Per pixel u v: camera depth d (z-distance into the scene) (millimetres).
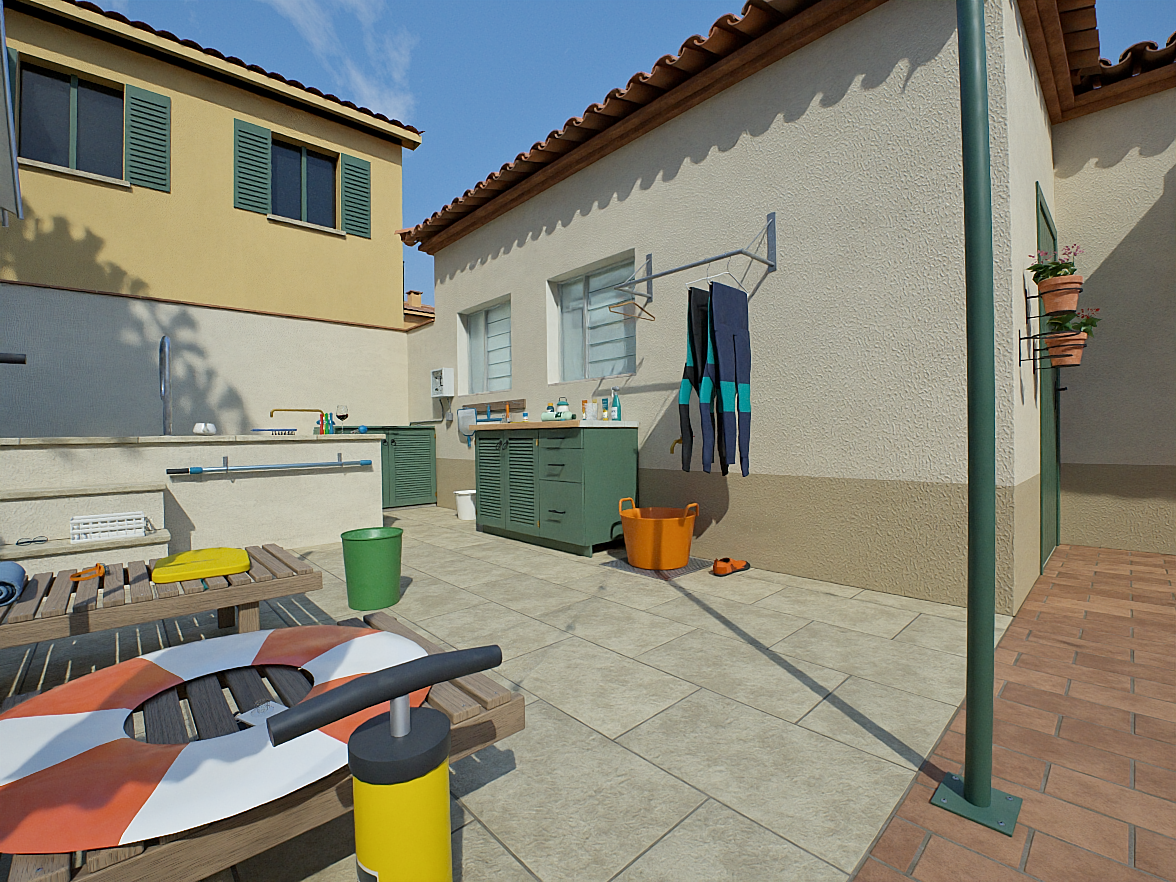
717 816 1053
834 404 2666
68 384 4316
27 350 4141
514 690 1602
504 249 4820
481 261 5115
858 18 2525
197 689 958
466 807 1093
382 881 536
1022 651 1793
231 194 6773
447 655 621
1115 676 1583
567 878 907
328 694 530
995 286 2160
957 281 2260
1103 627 1980
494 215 4850
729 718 1424
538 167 4369
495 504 4030
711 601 2429
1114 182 3212
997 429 2167
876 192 2493
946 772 1167
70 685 936
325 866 932
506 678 1688
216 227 6663
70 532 2566
